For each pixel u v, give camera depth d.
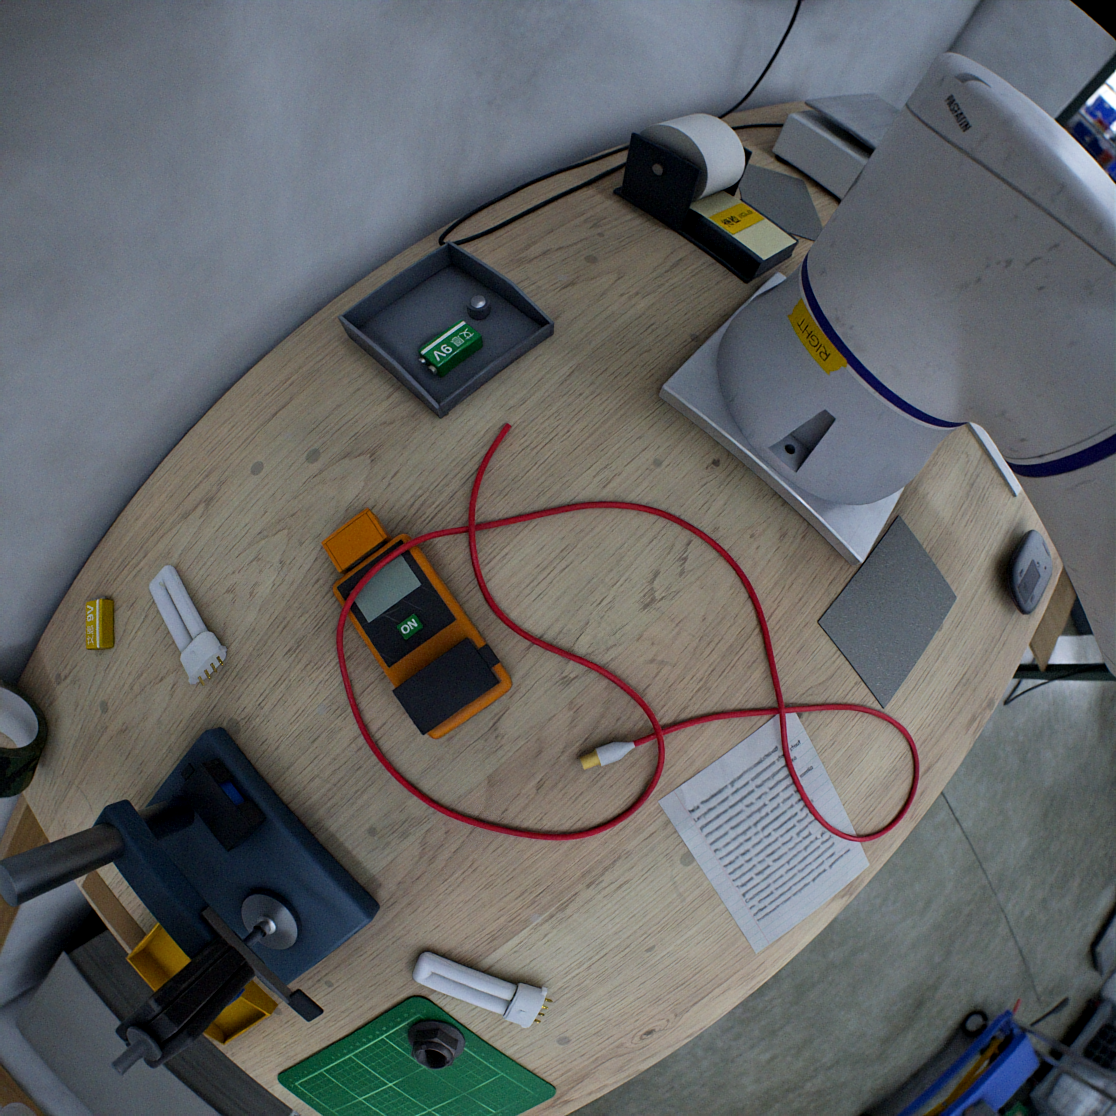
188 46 0.073
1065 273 0.072
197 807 0.277
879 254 0.144
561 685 0.332
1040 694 1.175
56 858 0.164
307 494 0.337
